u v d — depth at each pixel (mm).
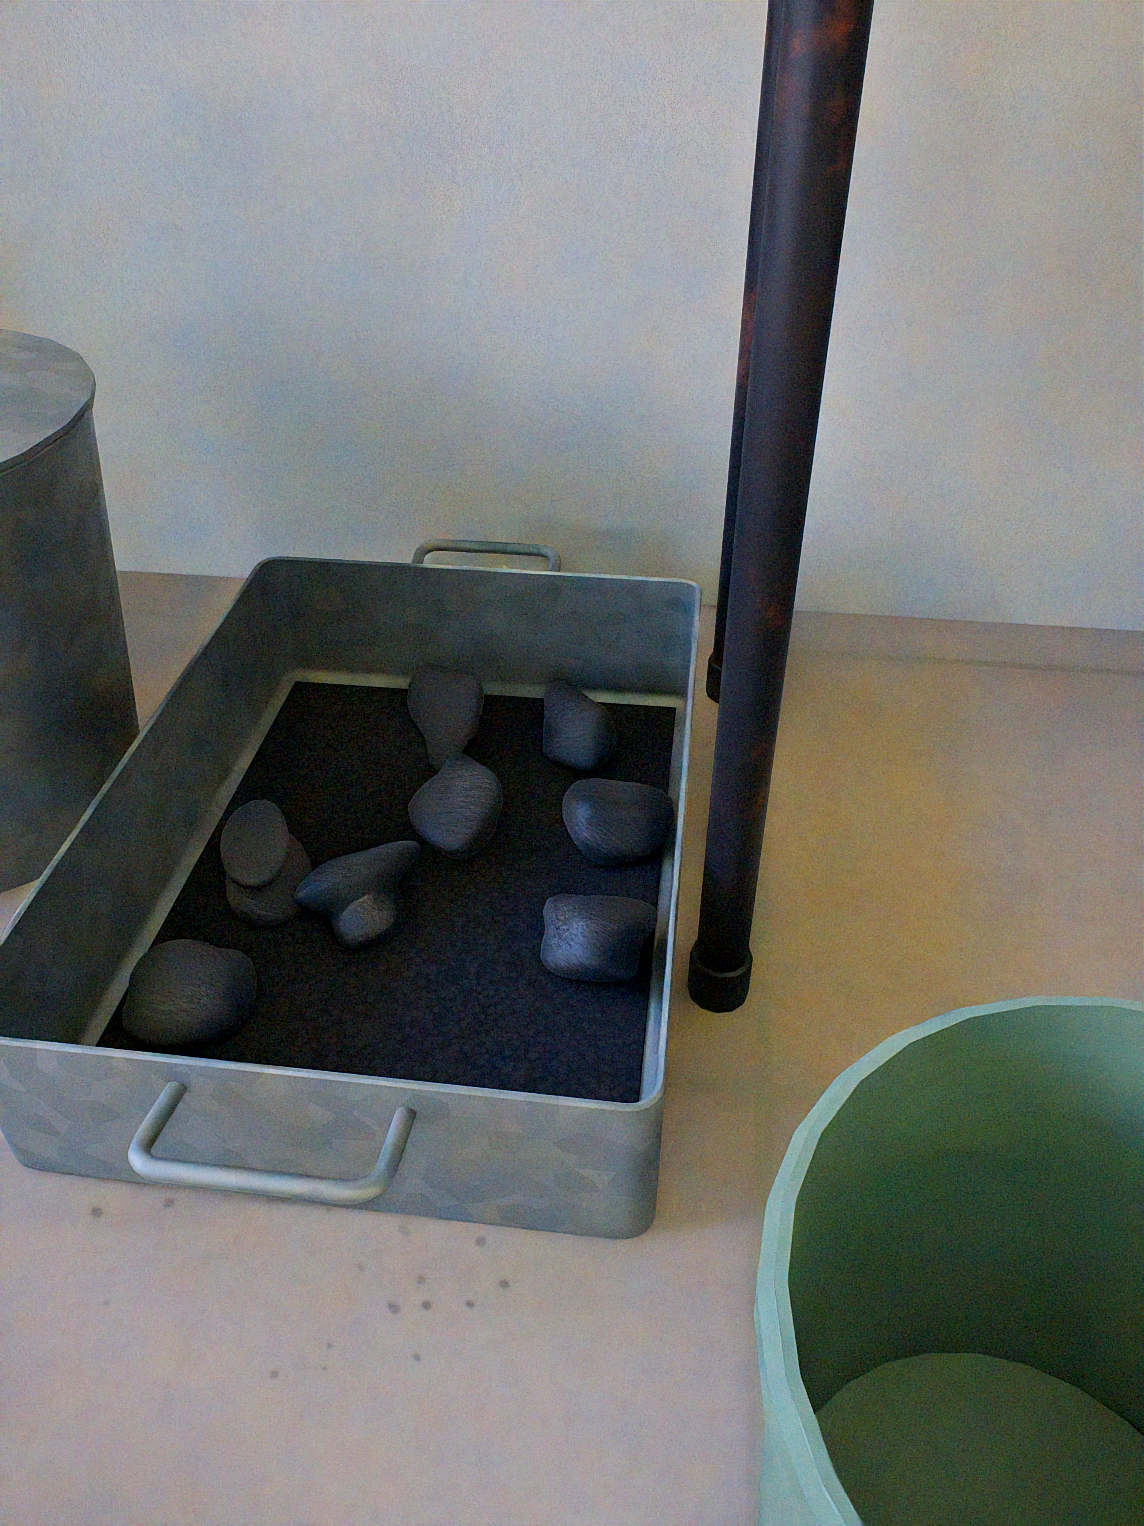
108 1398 381
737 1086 474
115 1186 441
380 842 583
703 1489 358
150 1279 412
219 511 775
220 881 563
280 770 630
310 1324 399
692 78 582
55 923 462
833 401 674
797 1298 293
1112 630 741
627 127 600
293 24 590
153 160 641
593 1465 364
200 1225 428
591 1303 404
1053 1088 309
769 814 605
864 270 628
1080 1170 326
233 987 485
